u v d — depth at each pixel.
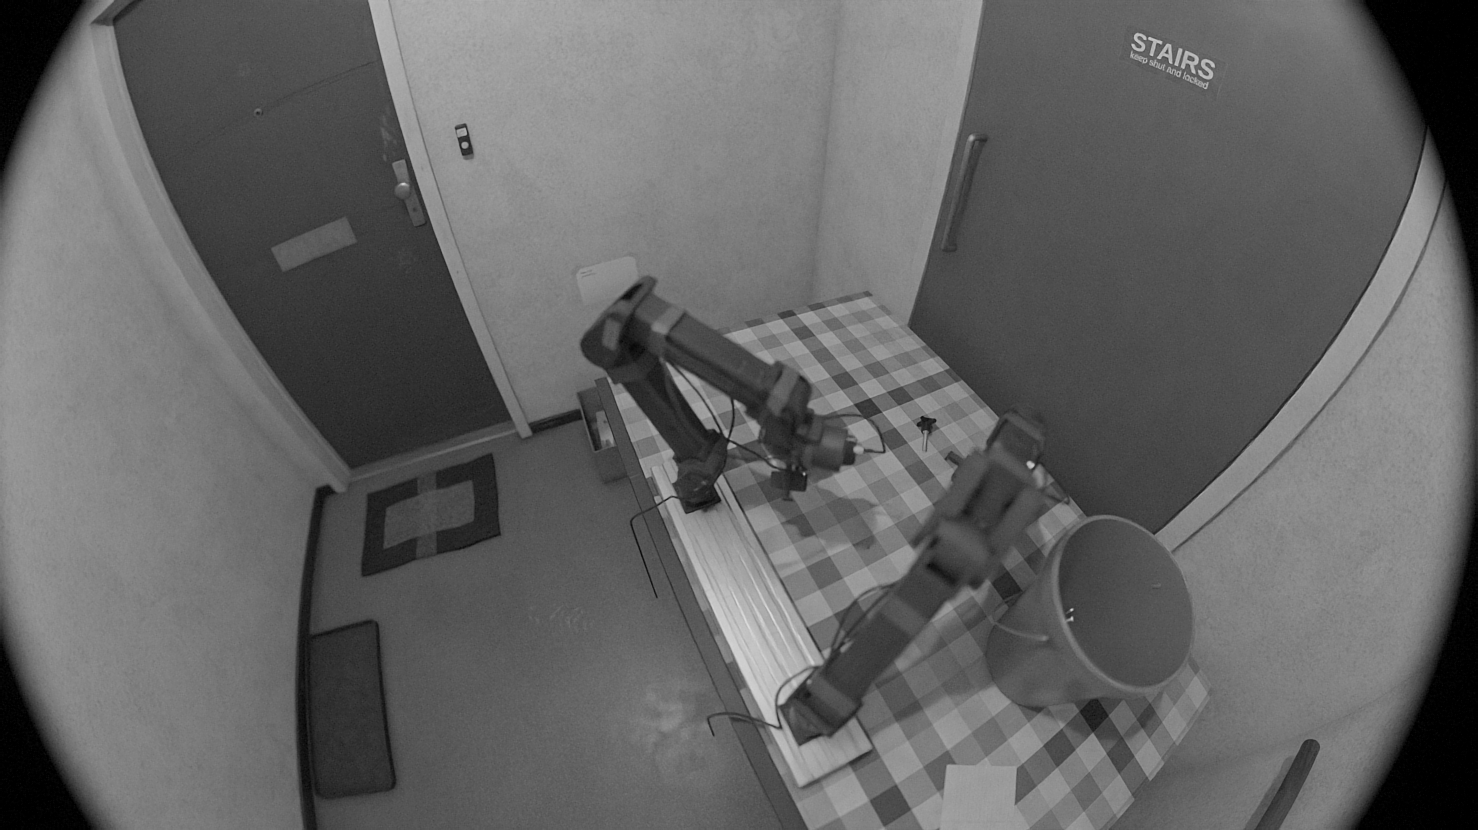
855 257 1.578
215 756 0.599
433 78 0.920
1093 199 0.696
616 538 1.605
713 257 1.680
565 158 1.233
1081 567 0.615
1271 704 0.426
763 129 1.386
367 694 1.142
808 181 1.585
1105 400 0.801
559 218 1.359
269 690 0.937
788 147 1.462
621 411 1.058
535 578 1.490
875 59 1.113
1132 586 0.548
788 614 0.709
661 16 1.030
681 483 0.783
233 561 0.998
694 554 0.783
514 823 0.950
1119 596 0.570
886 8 0.982
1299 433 0.414
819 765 0.548
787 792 0.553
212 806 0.491
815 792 0.549
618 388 1.107
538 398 1.822
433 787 0.984
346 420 1.595
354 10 0.746
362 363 1.474
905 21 0.948
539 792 1.022
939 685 0.647
